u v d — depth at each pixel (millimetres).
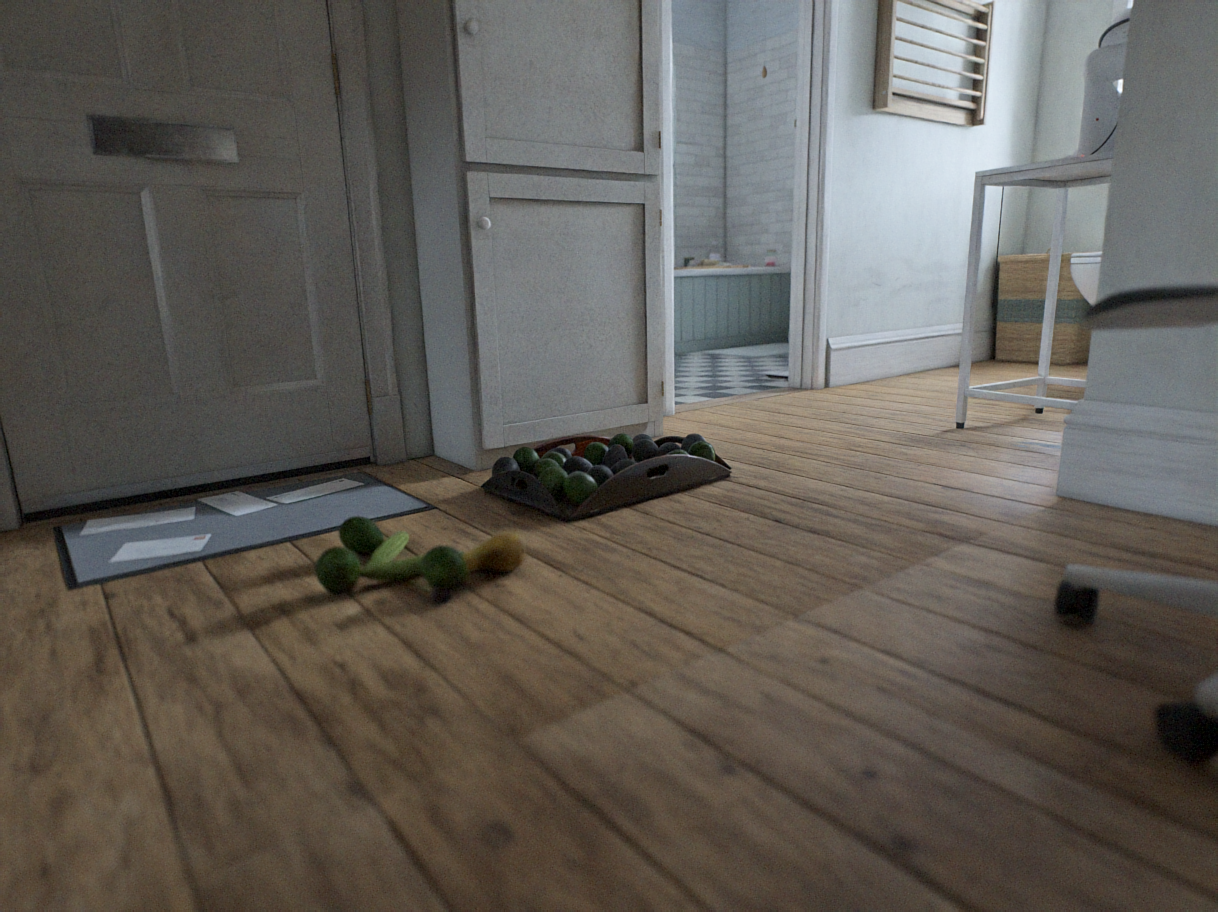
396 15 2055
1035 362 4056
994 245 4147
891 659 1033
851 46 3176
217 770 839
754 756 835
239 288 1948
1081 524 1543
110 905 659
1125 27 2159
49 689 1022
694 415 2868
